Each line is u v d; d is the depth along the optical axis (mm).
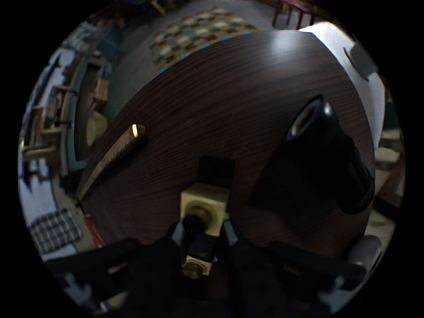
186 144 99
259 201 90
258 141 84
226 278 114
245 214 94
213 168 94
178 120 98
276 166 83
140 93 107
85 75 681
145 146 112
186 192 67
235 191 94
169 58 806
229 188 86
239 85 80
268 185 86
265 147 83
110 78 844
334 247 67
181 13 631
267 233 91
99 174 129
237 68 77
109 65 786
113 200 151
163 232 125
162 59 826
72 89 296
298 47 53
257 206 91
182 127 98
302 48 51
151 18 747
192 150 99
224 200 63
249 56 72
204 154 96
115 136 127
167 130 102
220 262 110
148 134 109
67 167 335
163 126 103
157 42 806
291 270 87
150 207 123
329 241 70
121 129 122
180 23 682
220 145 92
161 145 106
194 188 75
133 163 121
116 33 743
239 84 80
